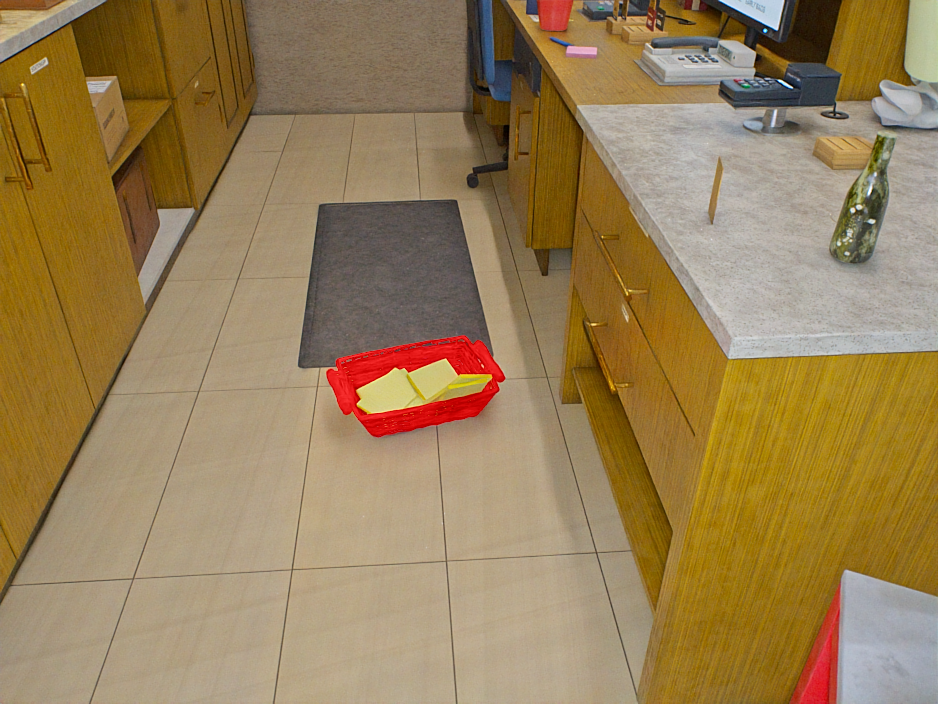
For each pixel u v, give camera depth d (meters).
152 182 2.670
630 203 1.247
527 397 2.028
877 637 0.720
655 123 1.510
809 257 1.034
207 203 3.068
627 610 1.473
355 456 1.831
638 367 1.305
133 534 1.623
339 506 1.694
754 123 1.494
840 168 1.306
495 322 2.338
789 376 0.904
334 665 1.371
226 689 1.330
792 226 1.116
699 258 1.029
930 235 1.095
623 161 1.333
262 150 3.582
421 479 1.768
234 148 3.602
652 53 1.842
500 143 3.655
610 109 1.585
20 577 1.527
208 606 1.472
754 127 1.476
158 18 2.395
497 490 1.739
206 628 1.432
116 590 1.502
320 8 3.761
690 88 1.722
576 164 2.377
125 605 1.472
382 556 1.579
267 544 1.602
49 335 1.585
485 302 2.437
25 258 1.498
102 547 1.593
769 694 1.278
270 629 1.431
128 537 1.616
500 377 1.916
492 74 2.782
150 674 1.353
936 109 1.559
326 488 1.740
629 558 1.579
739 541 1.059
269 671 1.359
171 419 1.939
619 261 1.399
